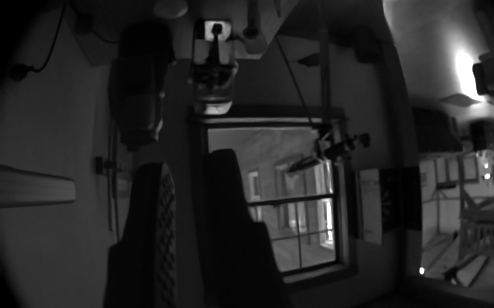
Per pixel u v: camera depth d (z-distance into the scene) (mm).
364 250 2101
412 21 1780
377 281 2134
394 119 2188
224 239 58
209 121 1797
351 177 2079
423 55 2436
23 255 266
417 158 2245
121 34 543
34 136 348
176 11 331
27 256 280
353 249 2042
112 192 966
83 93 622
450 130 4914
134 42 513
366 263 2102
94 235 687
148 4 456
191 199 1707
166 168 86
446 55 2329
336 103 2114
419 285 1902
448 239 8994
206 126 1845
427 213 10303
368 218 1878
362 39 1991
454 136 4846
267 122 1997
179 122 1716
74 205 557
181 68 1740
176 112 1713
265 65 1943
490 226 4430
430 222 10357
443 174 10240
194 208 1690
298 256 2047
